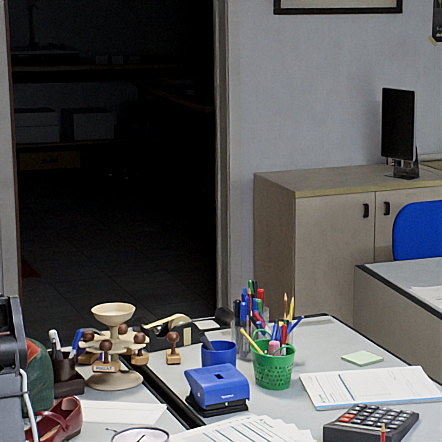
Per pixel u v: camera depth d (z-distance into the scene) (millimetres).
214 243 7345
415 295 3707
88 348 2894
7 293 5159
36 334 5667
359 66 5690
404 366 3099
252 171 5553
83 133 9589
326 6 5545
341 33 5617
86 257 6987
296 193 5157
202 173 8392
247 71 5448
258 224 5546
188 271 6735
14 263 5147
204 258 7006
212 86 7689
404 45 5774
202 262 6922
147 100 10188
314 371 3052
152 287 6425
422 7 5777
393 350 3800
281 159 5605
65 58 9284
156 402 2841
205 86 7666
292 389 2931
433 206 4776
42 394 2755
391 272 3954
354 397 2866
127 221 7856
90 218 7919
